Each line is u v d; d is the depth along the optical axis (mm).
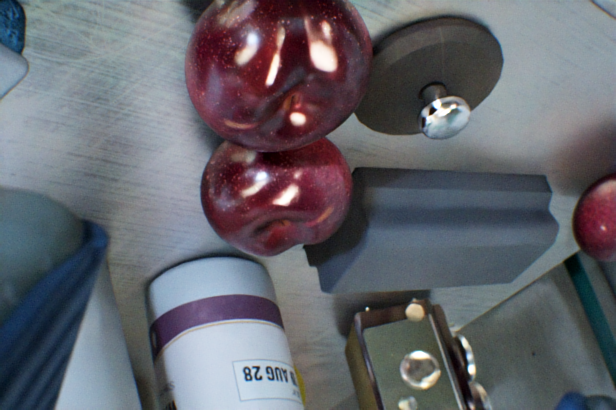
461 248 346
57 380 58
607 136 362
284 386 340
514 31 275
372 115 287
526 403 1022
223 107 207
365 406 472
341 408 806
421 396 439
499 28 271
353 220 332
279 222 276
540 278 1262
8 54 186
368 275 346
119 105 259
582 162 379
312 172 259
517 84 305
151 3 223
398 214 331
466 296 503
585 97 326
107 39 231
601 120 347
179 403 330
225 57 199
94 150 277
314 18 201
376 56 262
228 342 339
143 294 387
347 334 509
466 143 335
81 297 54
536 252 375
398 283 363
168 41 239
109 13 221
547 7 266
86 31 225
